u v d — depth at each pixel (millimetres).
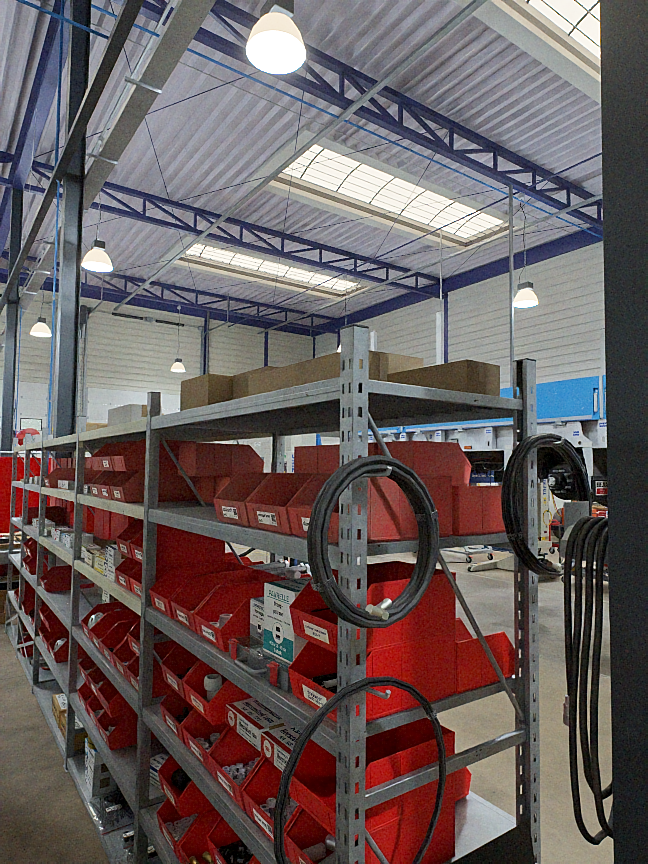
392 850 1233
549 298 15756
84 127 5568
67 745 3218
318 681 1338
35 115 9248
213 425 2378
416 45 8687
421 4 7912
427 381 1553
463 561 10829
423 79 9439
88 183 6707
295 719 1282
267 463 18363
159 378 21480
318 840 1366
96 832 2633
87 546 3444
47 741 3549
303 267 17986
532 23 8259
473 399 1384
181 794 1860
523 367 1499
